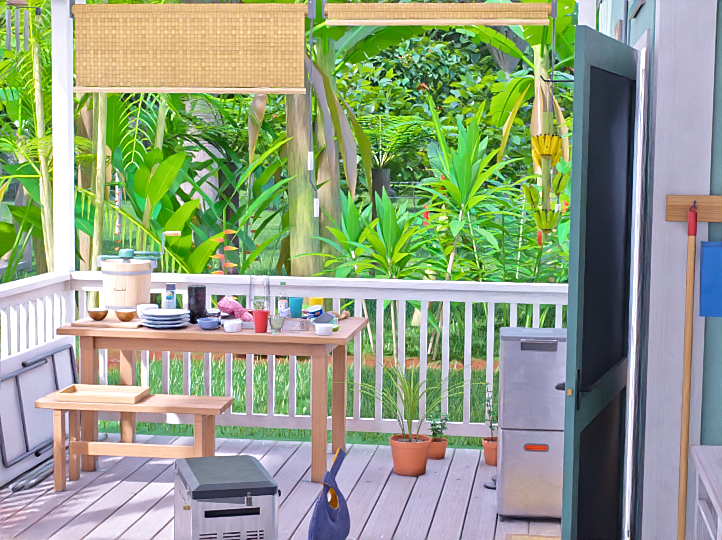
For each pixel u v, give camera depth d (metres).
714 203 3.991
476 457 7.271
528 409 5.951
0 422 6.508
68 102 7.521
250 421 7.558
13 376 6.721
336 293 7.417
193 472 4.927
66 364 7.497
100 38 7.371
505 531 5.877
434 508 6.234
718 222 4.027
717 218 3.994
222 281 7.461
